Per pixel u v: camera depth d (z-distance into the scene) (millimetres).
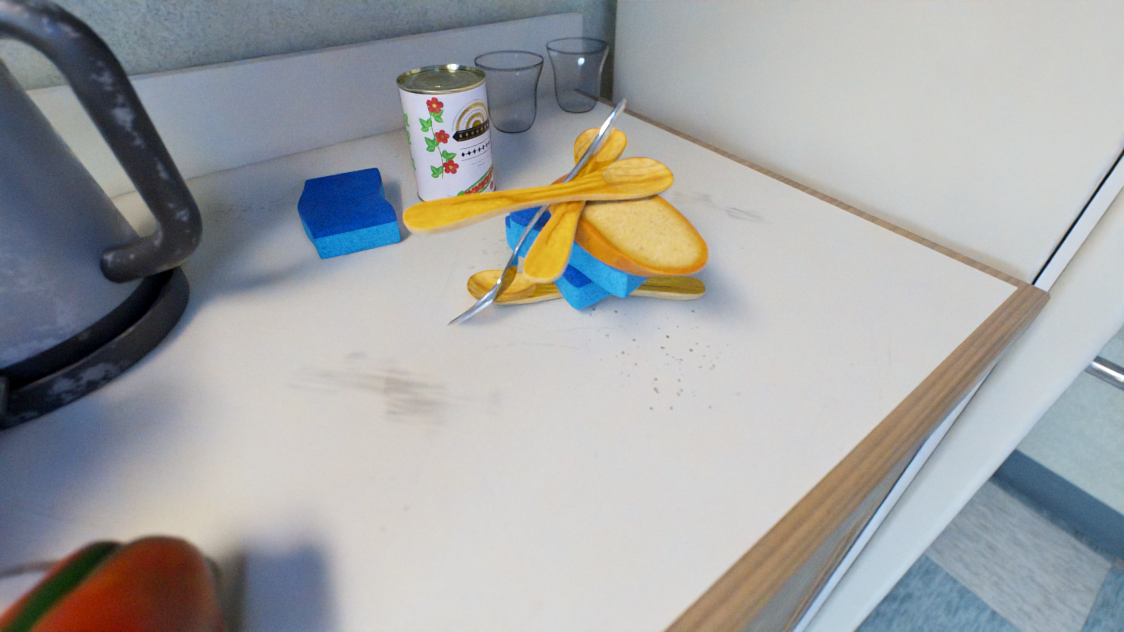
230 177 531
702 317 367
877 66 475
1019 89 400
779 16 532
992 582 1076
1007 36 395
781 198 506
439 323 359
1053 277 436
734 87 607
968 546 1134
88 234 305
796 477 268
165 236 303
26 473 265
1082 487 1133
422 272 405
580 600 221
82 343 304
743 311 372
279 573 228
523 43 679
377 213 423
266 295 381
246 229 453
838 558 613
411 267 410
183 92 490
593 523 248
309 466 271
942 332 357
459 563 233
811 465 274
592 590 224
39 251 280
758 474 270
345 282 394
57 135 305
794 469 272
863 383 319
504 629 212
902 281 402
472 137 450
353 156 573
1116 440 1053
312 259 418
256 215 471
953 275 409
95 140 469
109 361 309
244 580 226
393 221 424
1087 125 377
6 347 277
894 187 502
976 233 459
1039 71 387
